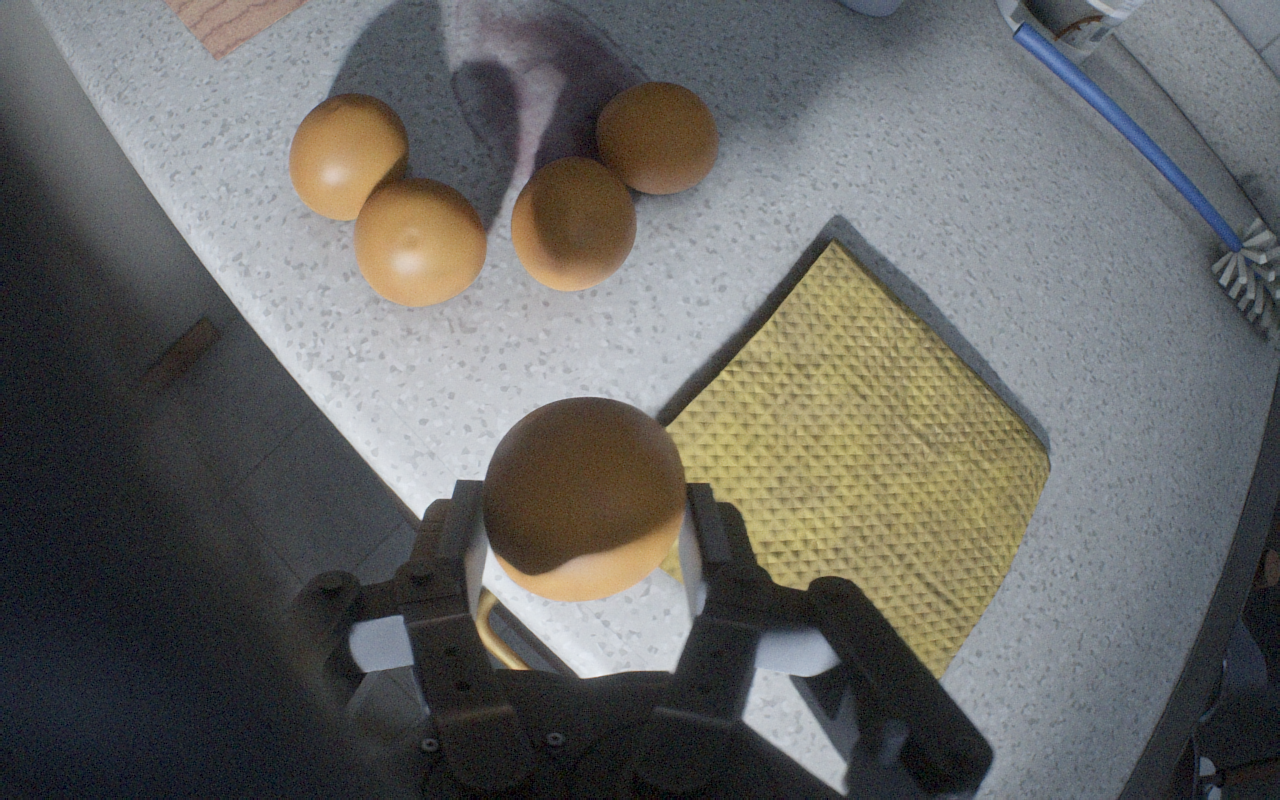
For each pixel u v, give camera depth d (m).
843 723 0.135
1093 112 0.444
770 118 0.365
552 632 0.275
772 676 0.286
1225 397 0.400
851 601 0.147
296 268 0.290
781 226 0.347
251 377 1.143
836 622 0.141
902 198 0.370
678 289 0.325
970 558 0.307
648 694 0.123
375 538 1.121
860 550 0.298
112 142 0.646
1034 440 0.335
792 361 0.315
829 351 0.320
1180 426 0.380
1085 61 0.464
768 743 0.114
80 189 0.649
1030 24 0.431
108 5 0.304
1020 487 0.322
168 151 0.291
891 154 0.378
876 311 0.330
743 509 0.292
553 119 0.337
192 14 0.312
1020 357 0.360
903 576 0.299
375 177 0.272
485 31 0.345
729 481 0.293
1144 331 0.392
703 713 0.112
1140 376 0.381
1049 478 0.343
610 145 0.298
